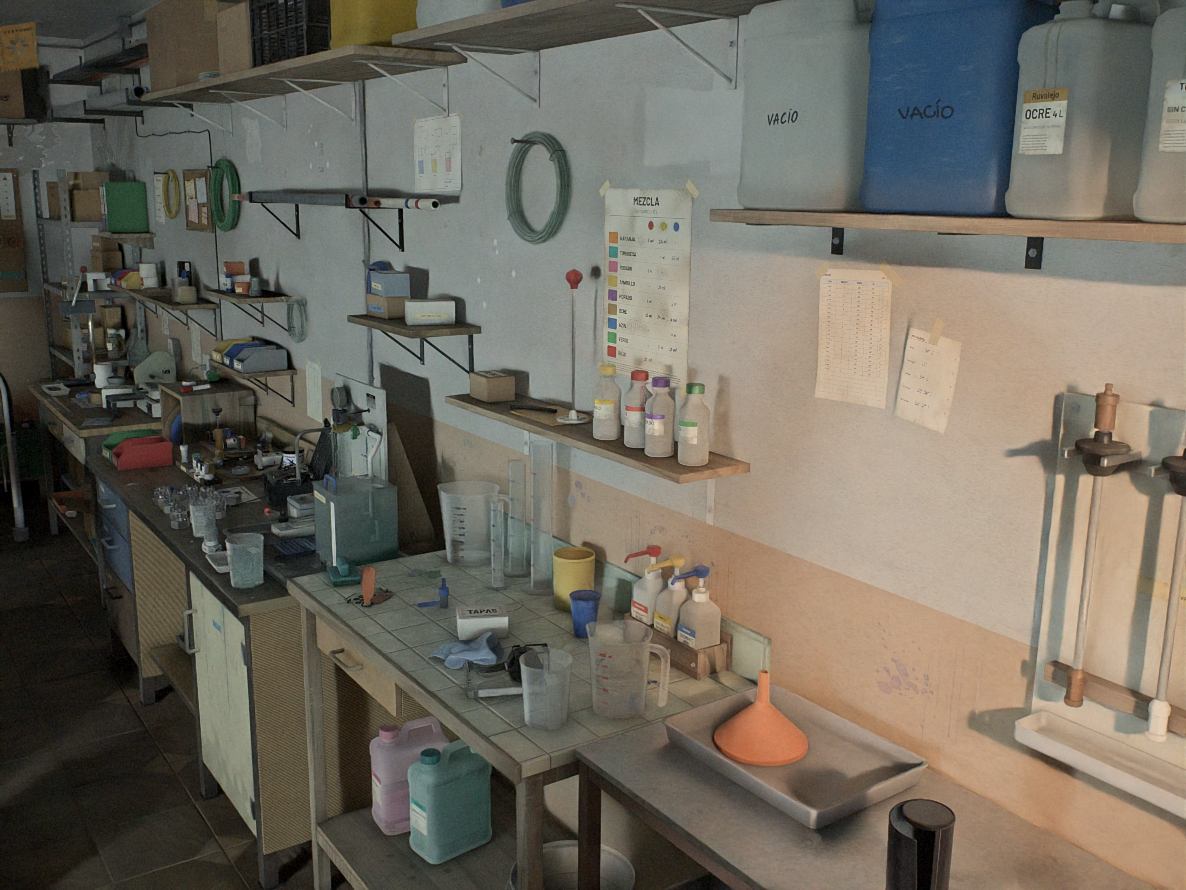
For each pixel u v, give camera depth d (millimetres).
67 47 6502
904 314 1825
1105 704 1590
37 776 3521
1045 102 1342
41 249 6404
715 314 2209
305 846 3163
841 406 1962
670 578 2327
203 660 3217
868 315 1884
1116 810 1612
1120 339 1526
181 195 5222
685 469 2118
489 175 2871
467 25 2258
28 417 6768
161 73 4167
